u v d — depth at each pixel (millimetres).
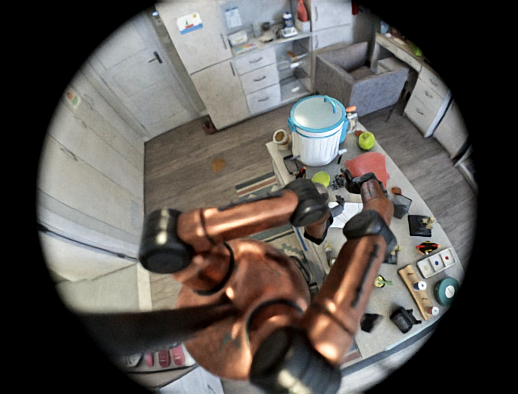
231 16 1935
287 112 2623
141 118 2657
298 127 892
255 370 257
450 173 1785
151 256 353
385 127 2201
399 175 969
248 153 2433
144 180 2602
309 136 901
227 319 389
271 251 516
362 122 2300
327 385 226
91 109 1920
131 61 1999
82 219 1431
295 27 1995
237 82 2162
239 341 415
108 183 1888
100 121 2037
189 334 250
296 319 361
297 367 227
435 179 1798
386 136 2143
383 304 737
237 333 422
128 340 150
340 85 1775
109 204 1805
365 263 341
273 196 422
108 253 1718
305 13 1715
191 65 1849
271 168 2257
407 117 2196
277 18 2077
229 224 387
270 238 1888
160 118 2779
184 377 1006
